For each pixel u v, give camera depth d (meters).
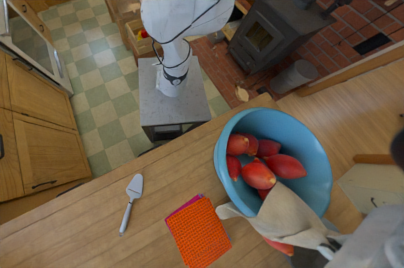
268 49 1.134
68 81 1.384
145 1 0.231
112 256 0.302
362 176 1.126
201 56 1.654
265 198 0.242
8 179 0.487
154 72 0.620
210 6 0.234
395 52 0.840
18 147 0.584
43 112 0.863
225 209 0.321
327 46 1.128
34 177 0.601
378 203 0.986
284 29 0.981
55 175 0.728
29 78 0.868
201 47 1.703
